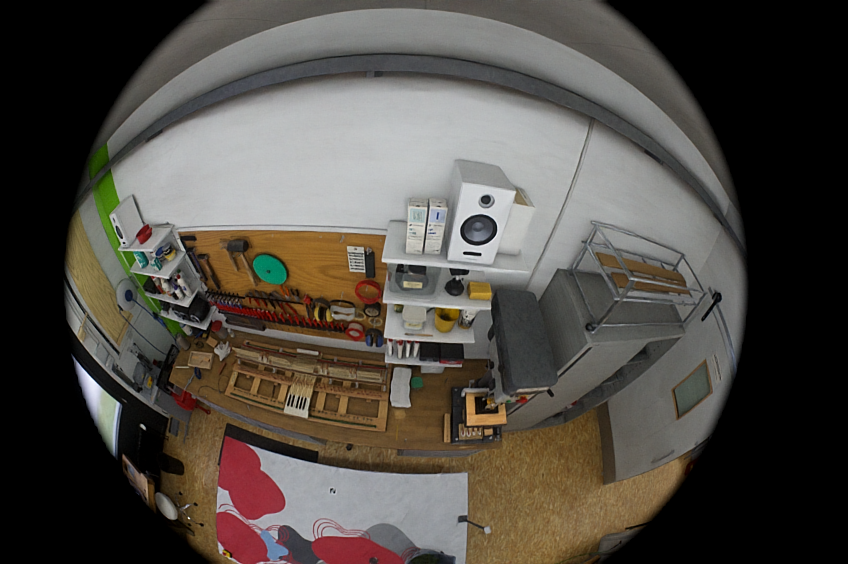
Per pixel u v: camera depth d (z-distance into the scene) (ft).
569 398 5.012
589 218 3.320
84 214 1.922
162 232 3.542
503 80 1.860
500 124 2.568
